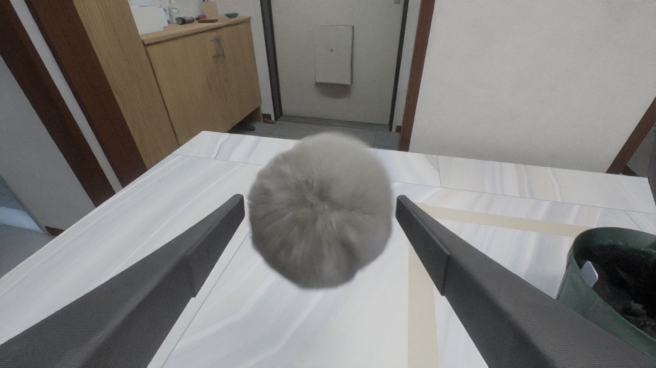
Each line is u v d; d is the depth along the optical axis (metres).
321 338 0.331
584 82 0.577
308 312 0.357
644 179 0.597
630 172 1.900
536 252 0.436
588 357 0.051
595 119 0.610
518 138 0.671
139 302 0.065
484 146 0.701
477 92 0.634
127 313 0.061
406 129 0.715
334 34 2.227
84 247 0.444
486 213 0.509
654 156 0.201
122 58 1.261
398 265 0.416
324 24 2.266
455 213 0.509
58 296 0.374
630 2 0.493
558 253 0.434
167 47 1.495
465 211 0.514
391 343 0.326
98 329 0.056
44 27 0.783
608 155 0.646
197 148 0.709
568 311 0.063
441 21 0.574
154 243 0.451
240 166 0.639
